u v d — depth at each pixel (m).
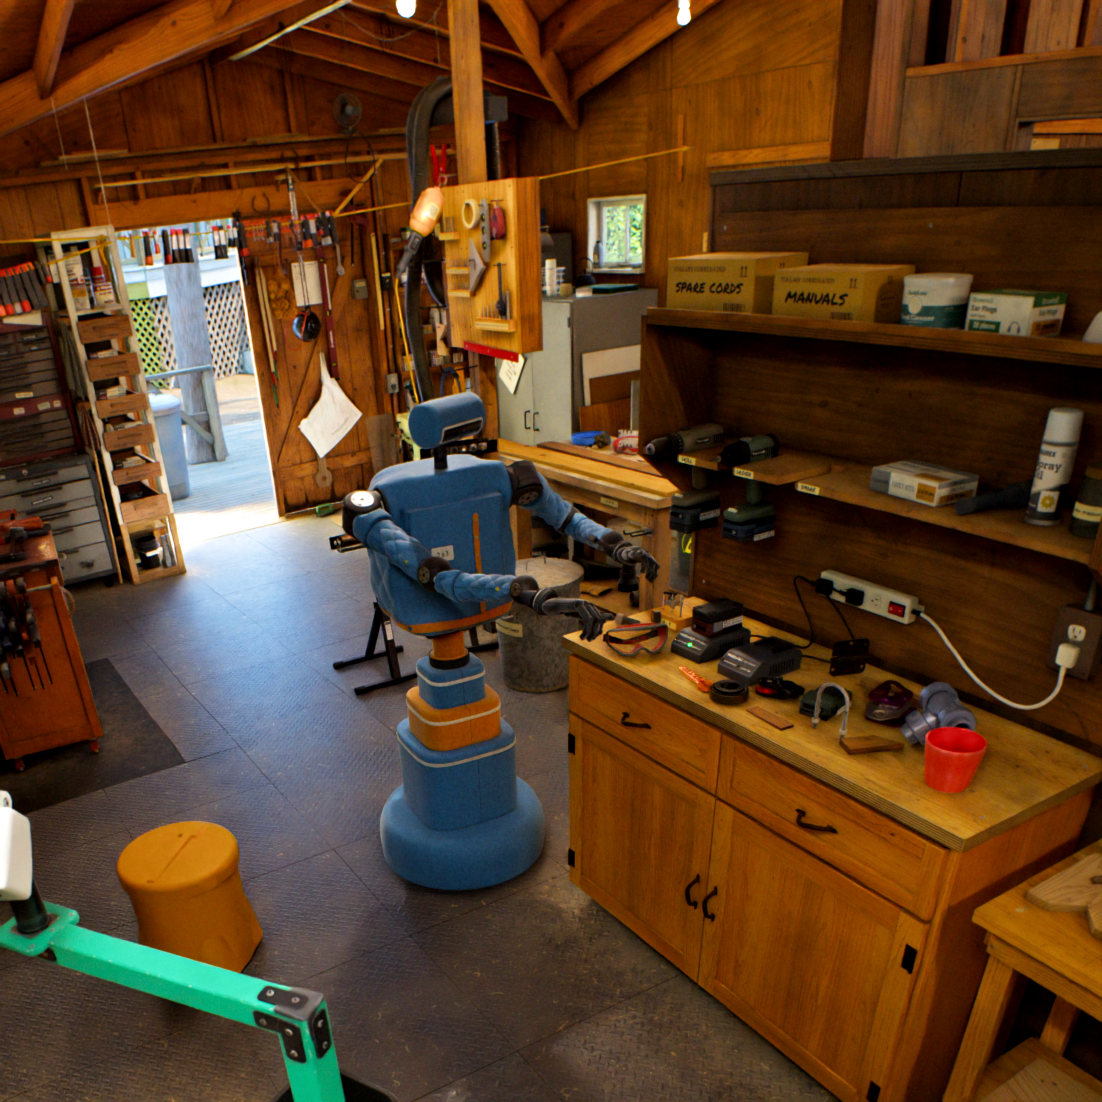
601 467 4.232
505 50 4.954
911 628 2.183
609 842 2.799
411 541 2.576
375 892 3.283
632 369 6.288
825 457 2.207
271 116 6.068
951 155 1.741
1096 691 1.852
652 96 5.602
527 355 6.448
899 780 1.897
